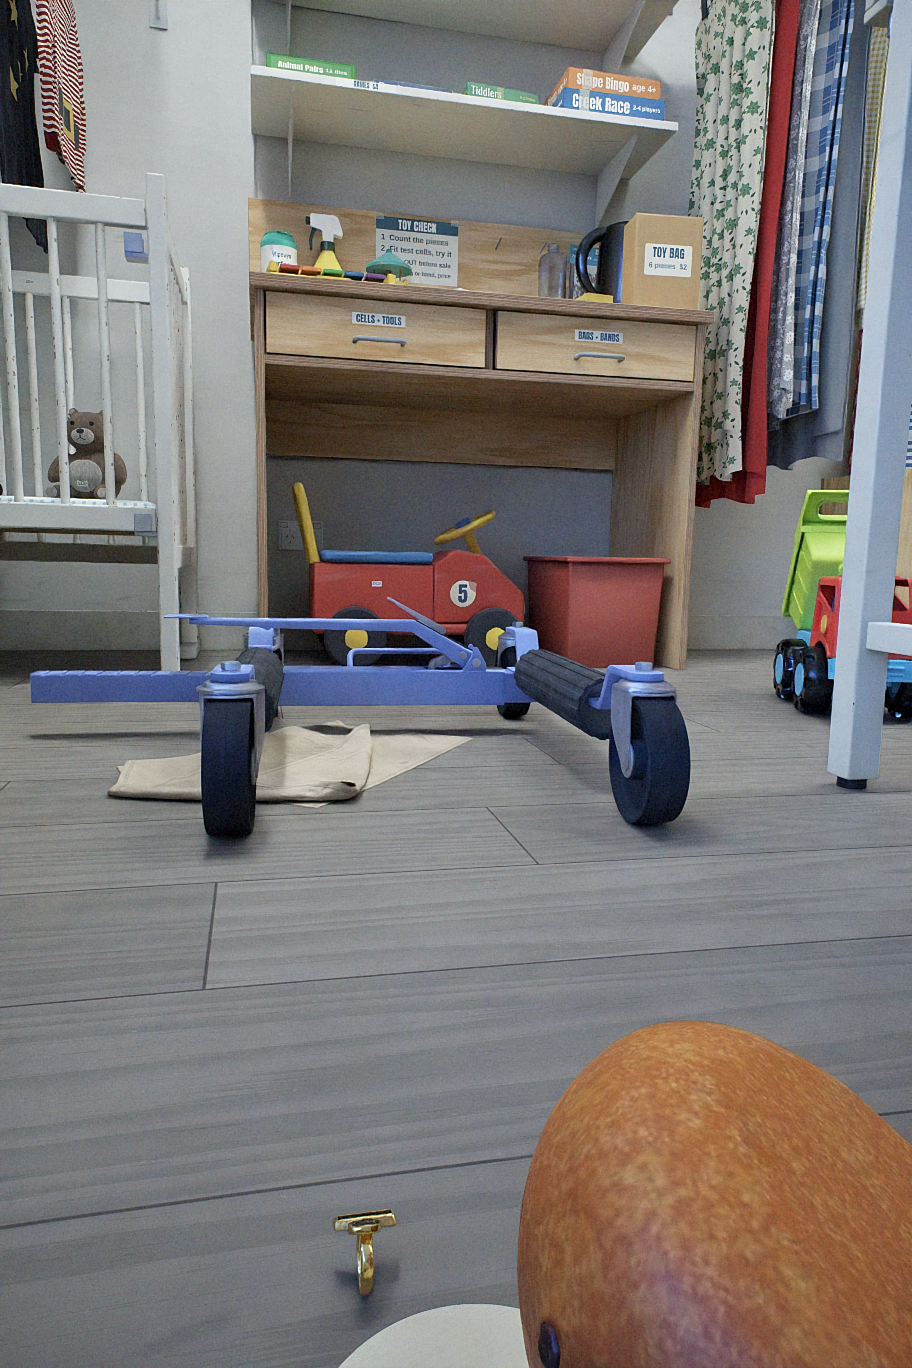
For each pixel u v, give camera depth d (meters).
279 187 2.294
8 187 1.583
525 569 2.566
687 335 2.063
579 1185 0.215
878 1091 0.449
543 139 2.253
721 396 2.237
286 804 0.935
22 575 2.289
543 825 0.880
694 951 0.603
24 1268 0.330
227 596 2.402
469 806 0.941
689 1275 0.189
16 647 2.298
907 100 0.945
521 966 0.575
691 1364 0.181
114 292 2.128
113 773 1.052
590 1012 0.519
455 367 1.978
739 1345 0.180
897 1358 0.186
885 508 1.003
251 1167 0.384
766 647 2.748
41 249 2.201
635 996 0.539
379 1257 0.336
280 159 2.286
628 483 2.453
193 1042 0.479
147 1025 0.496
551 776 1.080
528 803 0.958
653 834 0.859
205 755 0.766
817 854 0.811
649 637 2.197
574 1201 0.213
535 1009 0.521
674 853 0.804
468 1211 0.360
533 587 2.401
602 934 0.627
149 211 1.626
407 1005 0.522
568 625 2.151
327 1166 0.385
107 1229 0.348
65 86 1.966
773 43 2.109
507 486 2.522
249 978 0.552
